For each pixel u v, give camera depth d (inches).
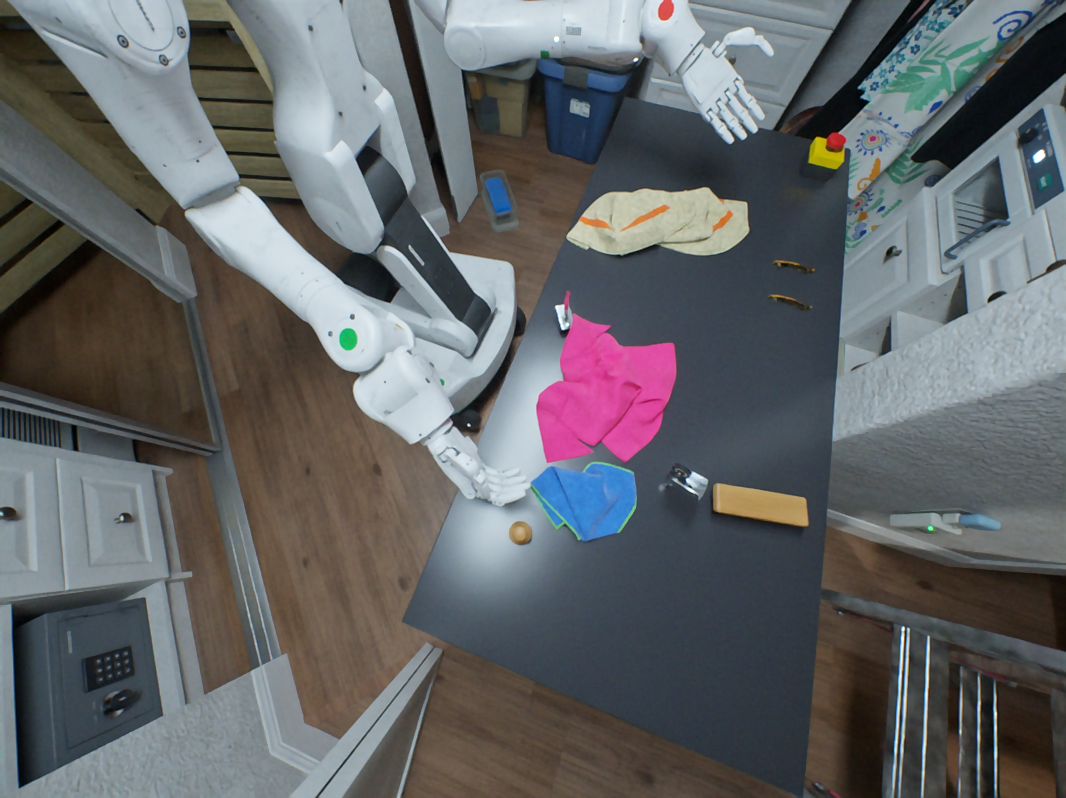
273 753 36.77
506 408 26.66
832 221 32.97
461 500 24.35
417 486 51.73
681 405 26.68
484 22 25.57
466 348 41.73
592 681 20.73
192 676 42.74
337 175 23.77
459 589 22.45
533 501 24.31
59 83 50.64
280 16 16.93
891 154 42.37
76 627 35.11
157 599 42.54
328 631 45.39
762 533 23.52
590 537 22.94
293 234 68.44
